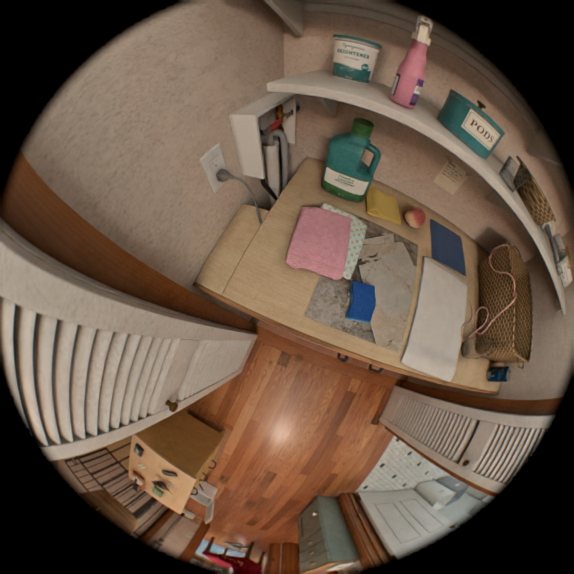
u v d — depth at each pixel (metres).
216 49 0.125
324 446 1.020
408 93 0.143
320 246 0.483
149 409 0.277
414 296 0.480
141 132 0.155
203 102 0.219
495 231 0.433
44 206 0.051
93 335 0.132
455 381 0.382
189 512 0.567
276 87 0.194
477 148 0.143
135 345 0.217
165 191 0.275
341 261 0.475
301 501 0.790
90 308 0.124
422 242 0.541
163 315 0.274
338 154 0.434
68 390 0.076
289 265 0.507
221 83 0.214
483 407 0.348
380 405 1.117
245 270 0.506
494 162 0.173
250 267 0.509
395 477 0.817
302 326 0.458
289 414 1.121
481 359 0.393
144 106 0.125
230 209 0.533
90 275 0.154
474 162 0.146
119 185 0.174
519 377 0.233
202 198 0.390
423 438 0.560
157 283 0.309
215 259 0.517
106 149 0.118
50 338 0.064
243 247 0.529
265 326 1.333
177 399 0.416
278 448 1.019
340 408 1.128
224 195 0.469
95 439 0.093
